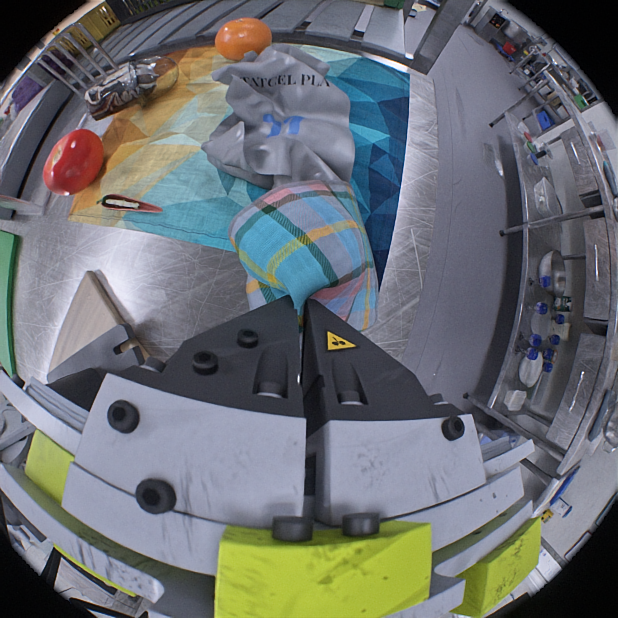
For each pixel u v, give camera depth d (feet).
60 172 0.323
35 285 0.540
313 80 0.396
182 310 0.556
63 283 0.544
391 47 0.471
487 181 3.338
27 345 0.561
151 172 0.520
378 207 0.537
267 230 0.301
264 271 0.299
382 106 0.507
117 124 0.493
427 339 3.578
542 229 2.548
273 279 0.299
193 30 0.438
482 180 3.338
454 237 3.443
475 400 3.293
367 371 0.185
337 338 0.228
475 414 3.733
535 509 0.827
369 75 0.493
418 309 3.536
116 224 0.530
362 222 0.513
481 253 3.466
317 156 0.434
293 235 0.297
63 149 0.291
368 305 0.535
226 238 0.540
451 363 3.621
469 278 3.502
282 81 0.404
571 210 2.067
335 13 0.437
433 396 0.164
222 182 0.528
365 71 0.491
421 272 0.554
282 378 0.170
